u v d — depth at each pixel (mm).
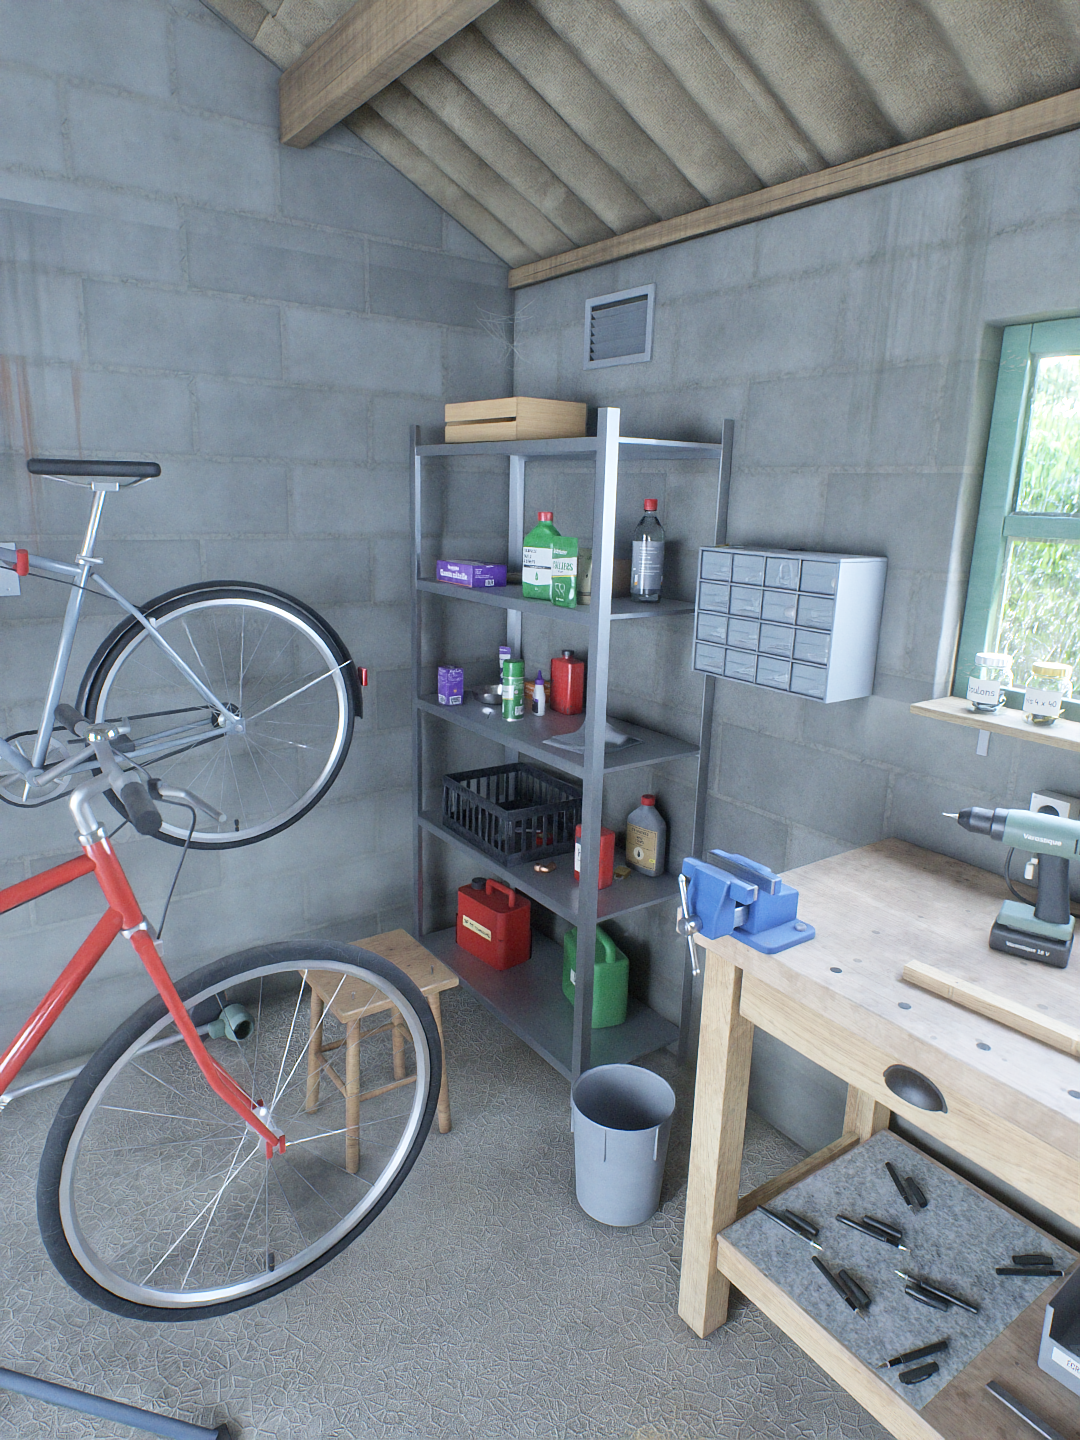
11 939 2436
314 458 2634
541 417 2466
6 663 2291
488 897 2998
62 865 1257
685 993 2581
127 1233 1999
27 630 2302
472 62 2086
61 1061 2582
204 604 2210
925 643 1875
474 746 3179
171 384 2374
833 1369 1541
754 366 2149
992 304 1684
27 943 2462
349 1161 2183
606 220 2429
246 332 2453
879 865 1830
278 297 2482
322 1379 1685
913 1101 1301
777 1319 1637
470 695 2968
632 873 2593
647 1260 1966
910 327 1820
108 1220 2033
